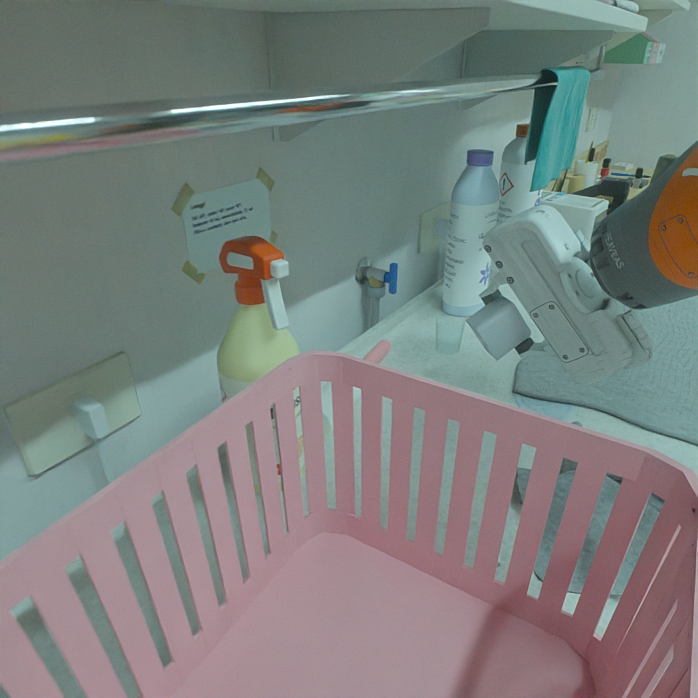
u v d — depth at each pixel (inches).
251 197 24.66
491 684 15.36
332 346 34.39
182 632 14.80
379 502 18.51
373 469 18.05
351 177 30.91
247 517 16.33
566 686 15.33
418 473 23.16
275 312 18.31
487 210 33.39
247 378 19.17
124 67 18.09
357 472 23.18
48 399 18.82
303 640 16.44
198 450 13.86
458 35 18.81
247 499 16.13
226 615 16.45
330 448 24.55
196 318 23.99
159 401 23.55
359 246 33.73
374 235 34.89
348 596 17.77
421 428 25.91
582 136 74.48
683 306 38.42
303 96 12.64
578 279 21.31
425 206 39.88
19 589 10.37
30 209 16.88
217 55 21.03
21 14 15.21
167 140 10.05
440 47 19.31
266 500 17.07
